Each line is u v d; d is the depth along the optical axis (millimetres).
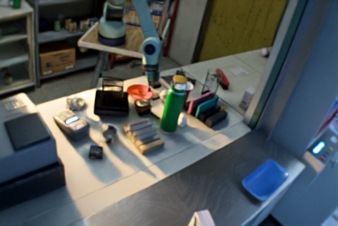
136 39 1754
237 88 1676
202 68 1781
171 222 914
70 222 836
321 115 1163
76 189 939
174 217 932
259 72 1916
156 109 1371
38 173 824
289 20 1071
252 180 1119
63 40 2936
